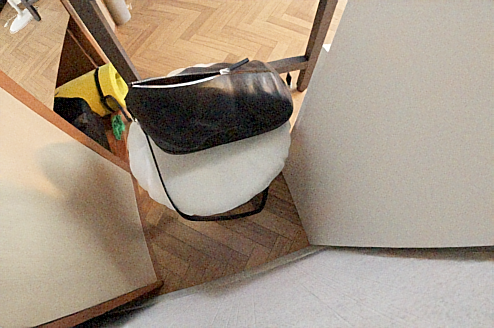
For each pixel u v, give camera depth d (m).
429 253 0.282
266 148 0.509
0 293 0.208
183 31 1.175
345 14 0.262
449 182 0.200
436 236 0.237
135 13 1.240
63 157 0.486
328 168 0.512
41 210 0.364
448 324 0.122
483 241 0.165
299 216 0.918
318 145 0.524
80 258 0.438
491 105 0.128
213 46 1.138
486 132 0.141
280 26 1.178
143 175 0.500
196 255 0.883
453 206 0.201
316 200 0.661
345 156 0.419
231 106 0.420
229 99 0.413
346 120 0.373
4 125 0.301
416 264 0.271
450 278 0.184
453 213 0.203
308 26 1.181
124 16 1.176
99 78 0.796
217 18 1.199
